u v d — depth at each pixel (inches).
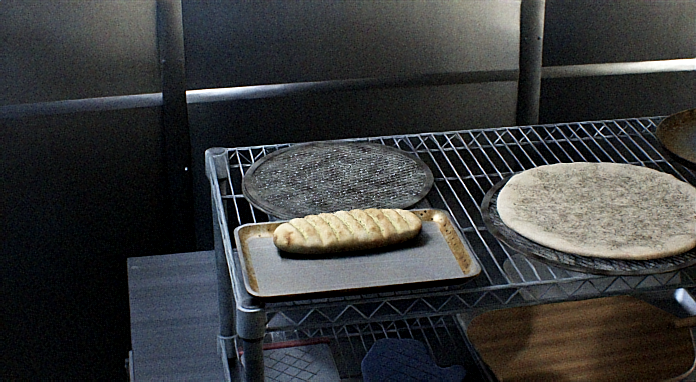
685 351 80.17
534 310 85.33
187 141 123.53
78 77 118.62
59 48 116.99
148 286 96.52
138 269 99.02
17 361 130.92
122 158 123.14
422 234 68.53
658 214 69.58
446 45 124.39
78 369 132.74
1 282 126.51
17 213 123.52
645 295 88.62
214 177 75.89
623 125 132.19
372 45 122.93
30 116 119.37
